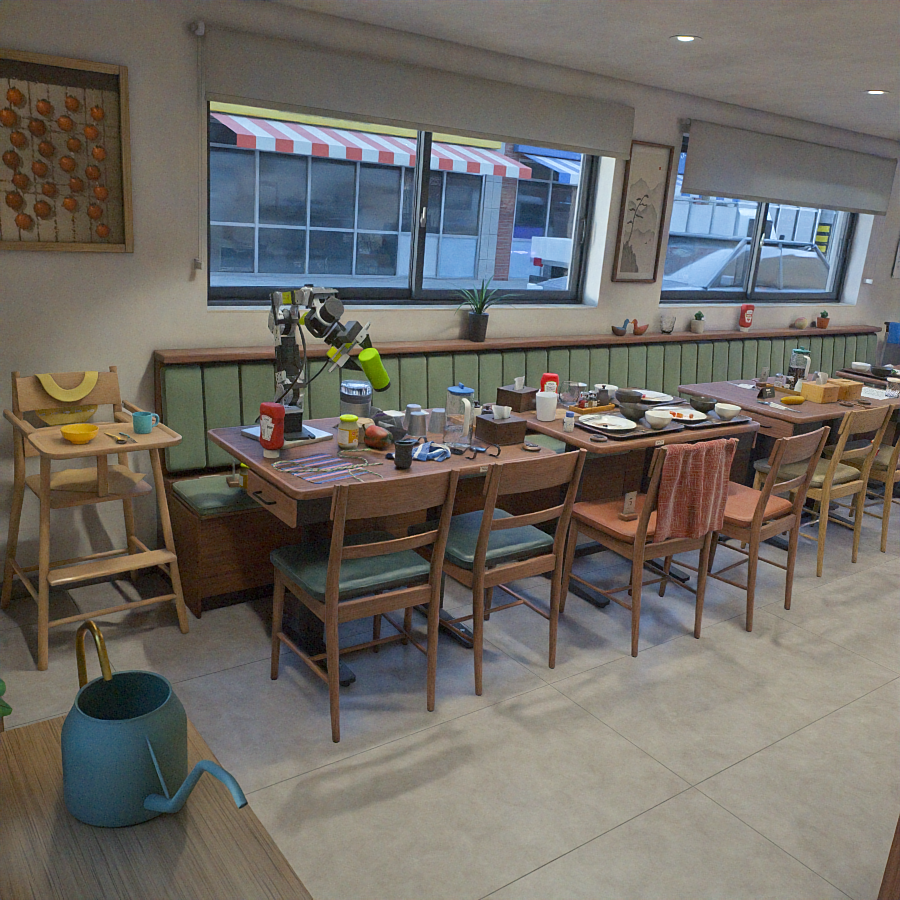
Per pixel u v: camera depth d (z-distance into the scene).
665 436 3.261
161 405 3.184
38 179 2.806
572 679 2.883
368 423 2.845
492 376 4.050
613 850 2.117
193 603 3.105
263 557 3.181
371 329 3.732
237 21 3.054
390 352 3.671
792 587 3.776
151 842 0.758
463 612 3.299
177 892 0.707
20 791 0.808
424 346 3.770
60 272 2.928
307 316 2.554
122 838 0.760
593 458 4.142
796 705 2.833
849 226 6.006
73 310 2.985
